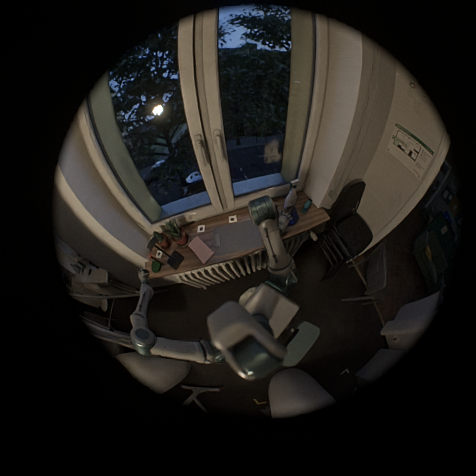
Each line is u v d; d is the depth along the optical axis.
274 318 0.304
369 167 0.864
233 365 0.065
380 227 0.883
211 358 0.194
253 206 0.400
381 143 0.629
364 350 0.474
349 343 0.658
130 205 0.531
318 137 0.738
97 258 0.368
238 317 0.119
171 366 0.304
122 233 0.471
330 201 1.030
